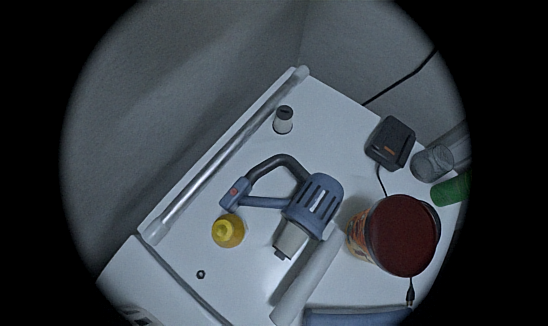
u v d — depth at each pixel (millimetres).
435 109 781
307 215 338
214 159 441
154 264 386
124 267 380
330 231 352
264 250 402
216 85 661
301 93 565
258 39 690
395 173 470
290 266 390
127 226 685
